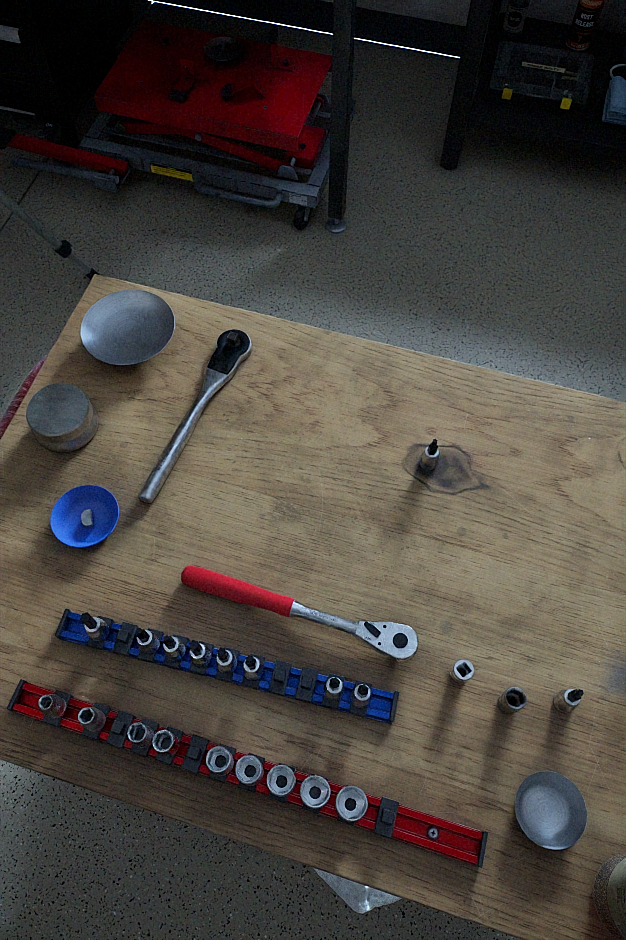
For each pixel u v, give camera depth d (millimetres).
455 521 698
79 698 624
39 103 1959
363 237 2014
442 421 748
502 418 749
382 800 575
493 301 1911
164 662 625
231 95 1853
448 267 1964
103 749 606
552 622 653
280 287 1934
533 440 738
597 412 752
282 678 609
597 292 1924
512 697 623
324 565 678
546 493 711
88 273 1909
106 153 1996
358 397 761
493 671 634
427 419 749
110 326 787
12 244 2006
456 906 554
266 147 2178
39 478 720
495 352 1837
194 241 2009
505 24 2104
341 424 747
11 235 2021
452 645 644
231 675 620
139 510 704
